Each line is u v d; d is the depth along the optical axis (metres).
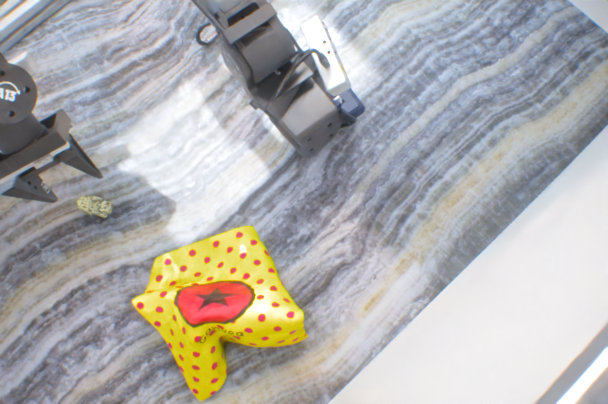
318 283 0.710
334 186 0.744
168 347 0.695
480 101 0.771
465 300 0.484
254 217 0.736
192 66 0.799
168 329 0.655
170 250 0.728
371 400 0.439
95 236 0.736
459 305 0.488
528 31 0.798
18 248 0.734
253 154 0.760
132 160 0.763
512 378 0.216
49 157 0.590
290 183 0.747
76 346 0.698
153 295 0.642
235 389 0.679
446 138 0.758
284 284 0.711
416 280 0.708
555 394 0.094
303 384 0.678
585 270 0.259
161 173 0.757
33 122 0.591
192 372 0.648
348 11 0.815
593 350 0.097
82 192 0.753
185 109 0.781
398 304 0.700
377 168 0.749
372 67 0.790
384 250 0.719
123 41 0.814
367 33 0.805
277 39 0.510
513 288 0.362
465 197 0.735
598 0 0.764
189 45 0.808
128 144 0.769
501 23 0.803
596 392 0.090
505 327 0.293
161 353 0.693
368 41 0.801
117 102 0.787
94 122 0.780
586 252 0.286
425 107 0.771
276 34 0.508
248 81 0.532
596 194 0.398
